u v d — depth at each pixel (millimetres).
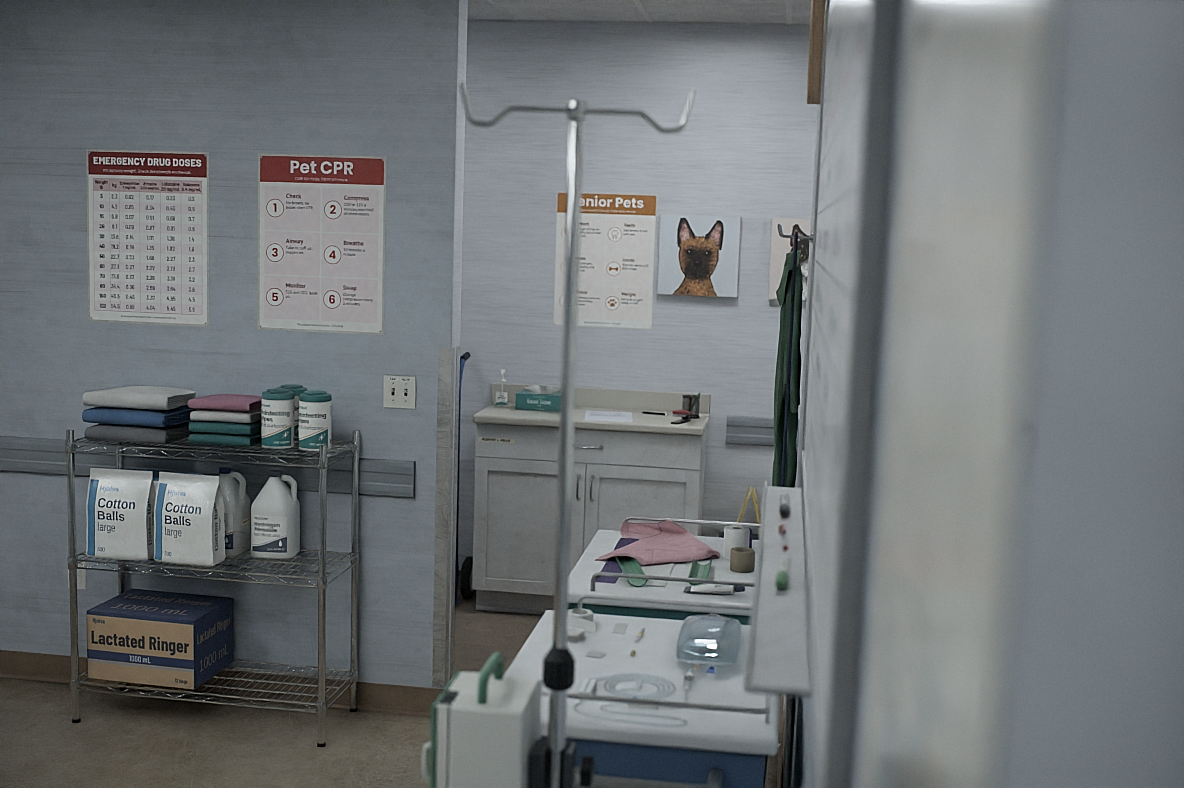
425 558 4693
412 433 4642
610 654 2524
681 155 5977
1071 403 312
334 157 4558
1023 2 393
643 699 2162
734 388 6073
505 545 5957
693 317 6060
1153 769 224
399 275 4578
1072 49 331
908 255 732
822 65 2664
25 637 4962
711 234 5966
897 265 802
